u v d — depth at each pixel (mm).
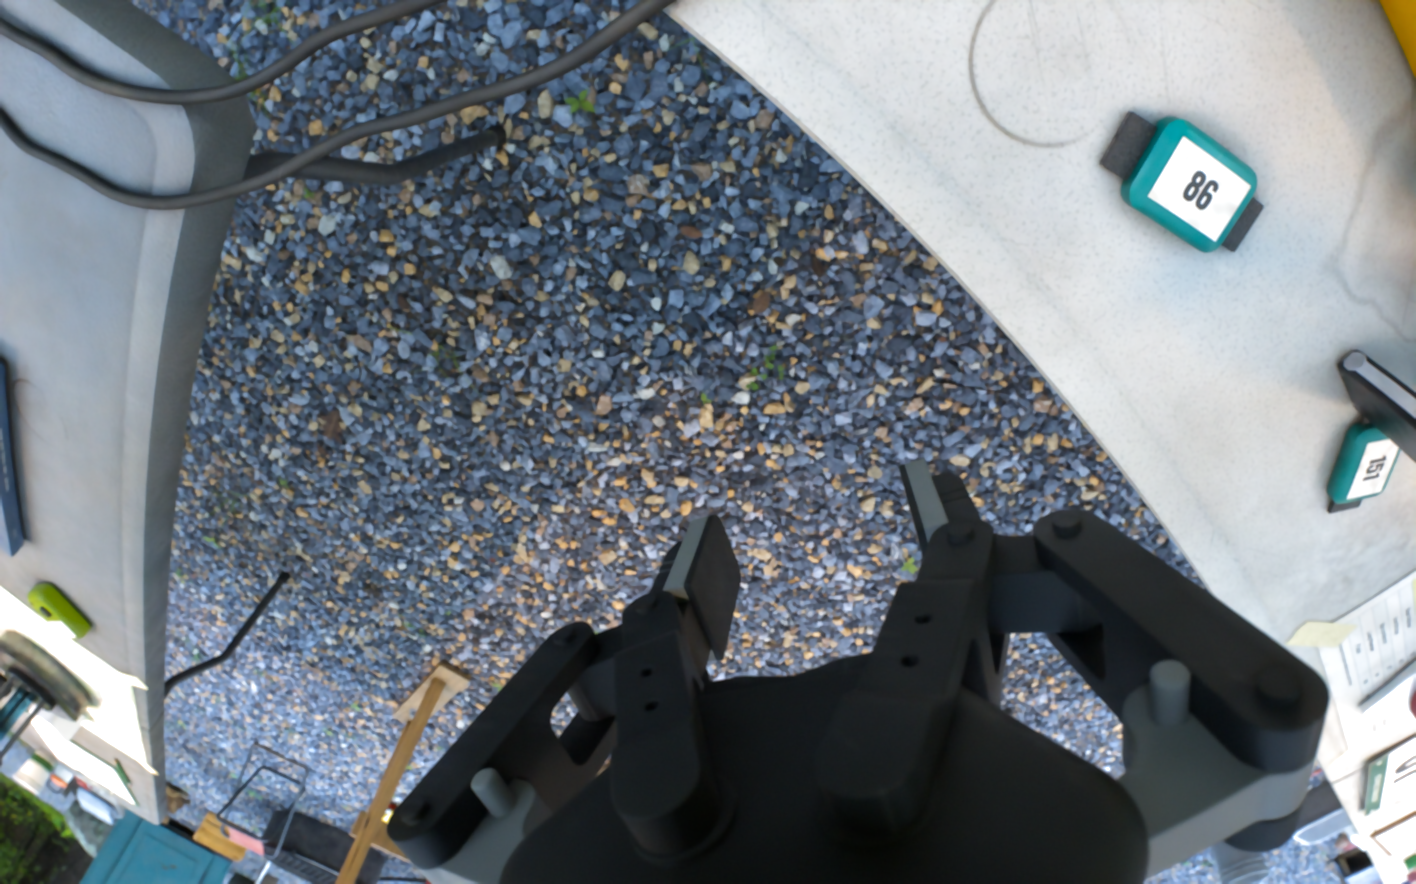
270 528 1515
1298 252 189
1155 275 207
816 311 1001
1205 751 59
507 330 1090
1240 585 295
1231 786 53
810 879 61
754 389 1093
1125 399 241
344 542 1503
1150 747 63
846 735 68
